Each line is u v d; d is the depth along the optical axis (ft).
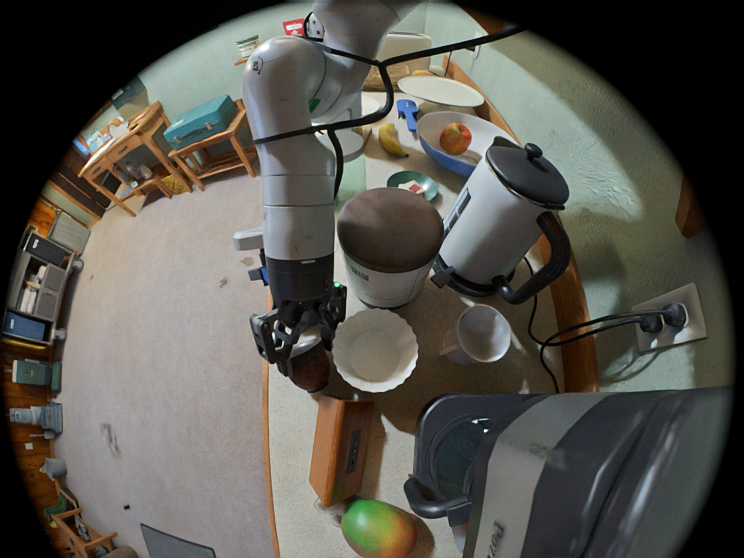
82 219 4.677
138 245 4.840
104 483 3.811
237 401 4.140
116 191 5.460
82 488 3.735
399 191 0.802
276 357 0.839
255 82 0.283
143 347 4.348
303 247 0.622
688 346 0.418
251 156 4.595
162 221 4.922
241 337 4.321
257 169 5.042
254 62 0.238
